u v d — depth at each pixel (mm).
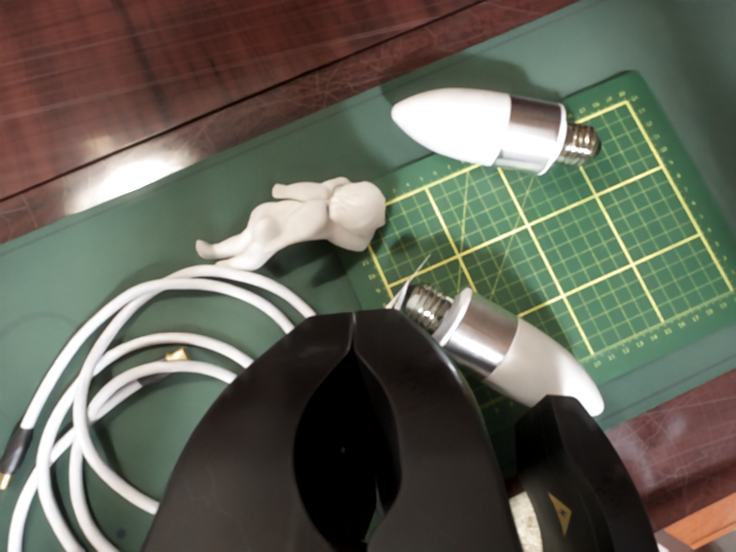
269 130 305
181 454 90
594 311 284
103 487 272
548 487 218
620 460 188
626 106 304
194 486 83
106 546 262
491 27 316
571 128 265
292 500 78
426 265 288
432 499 75
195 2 319
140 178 301
